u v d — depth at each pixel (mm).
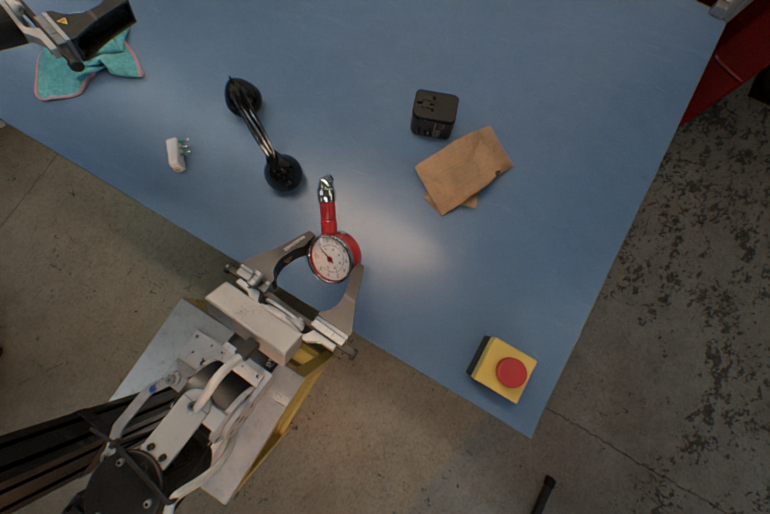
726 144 1360
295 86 609
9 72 620
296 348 293
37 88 609
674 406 1187
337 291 543
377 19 632
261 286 359
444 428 1182
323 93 606
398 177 576
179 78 614
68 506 272
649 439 1169
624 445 1167
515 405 510
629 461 1158
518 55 616
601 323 1240
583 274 544
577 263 547
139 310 1265
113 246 1309
